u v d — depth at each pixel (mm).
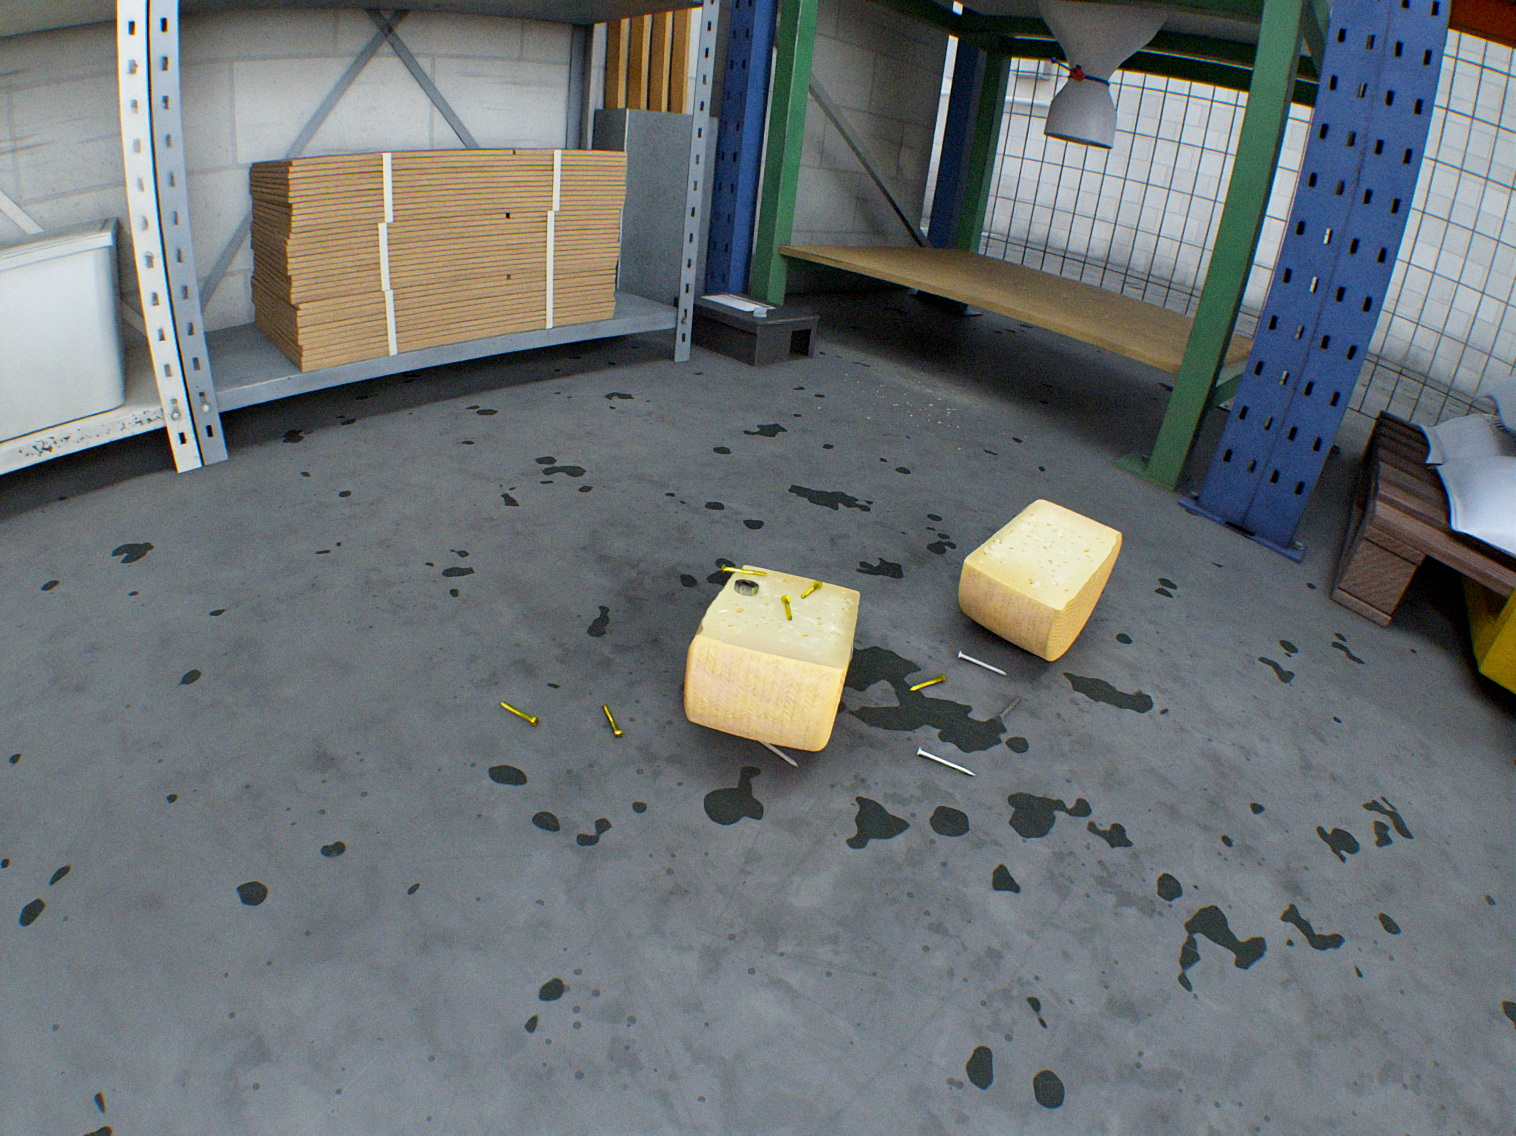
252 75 978
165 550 700
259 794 456
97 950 322
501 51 1271
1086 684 668
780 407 1251
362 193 887
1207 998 383
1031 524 723
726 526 867
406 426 1047
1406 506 865
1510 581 677
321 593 671
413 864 434
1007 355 1835
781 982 396
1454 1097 285
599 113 1465
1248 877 469
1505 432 1079
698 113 1182
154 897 366
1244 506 1023
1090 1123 318
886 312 2119
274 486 851
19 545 667
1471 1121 266
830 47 1825
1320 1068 327
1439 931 405
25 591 598
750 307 1516
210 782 455
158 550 698
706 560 797
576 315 1240
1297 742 608
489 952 390
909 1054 359
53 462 859
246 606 637
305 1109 285
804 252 1595
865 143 2104
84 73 771
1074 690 659
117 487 811
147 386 878
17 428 695
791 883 459
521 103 1361
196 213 1031
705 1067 346
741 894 449
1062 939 428
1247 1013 370
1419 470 1063
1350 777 565
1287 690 681
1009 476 1099
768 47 1461
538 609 691
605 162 1123
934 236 2303
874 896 454
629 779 524
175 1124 255
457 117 1281
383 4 1022
